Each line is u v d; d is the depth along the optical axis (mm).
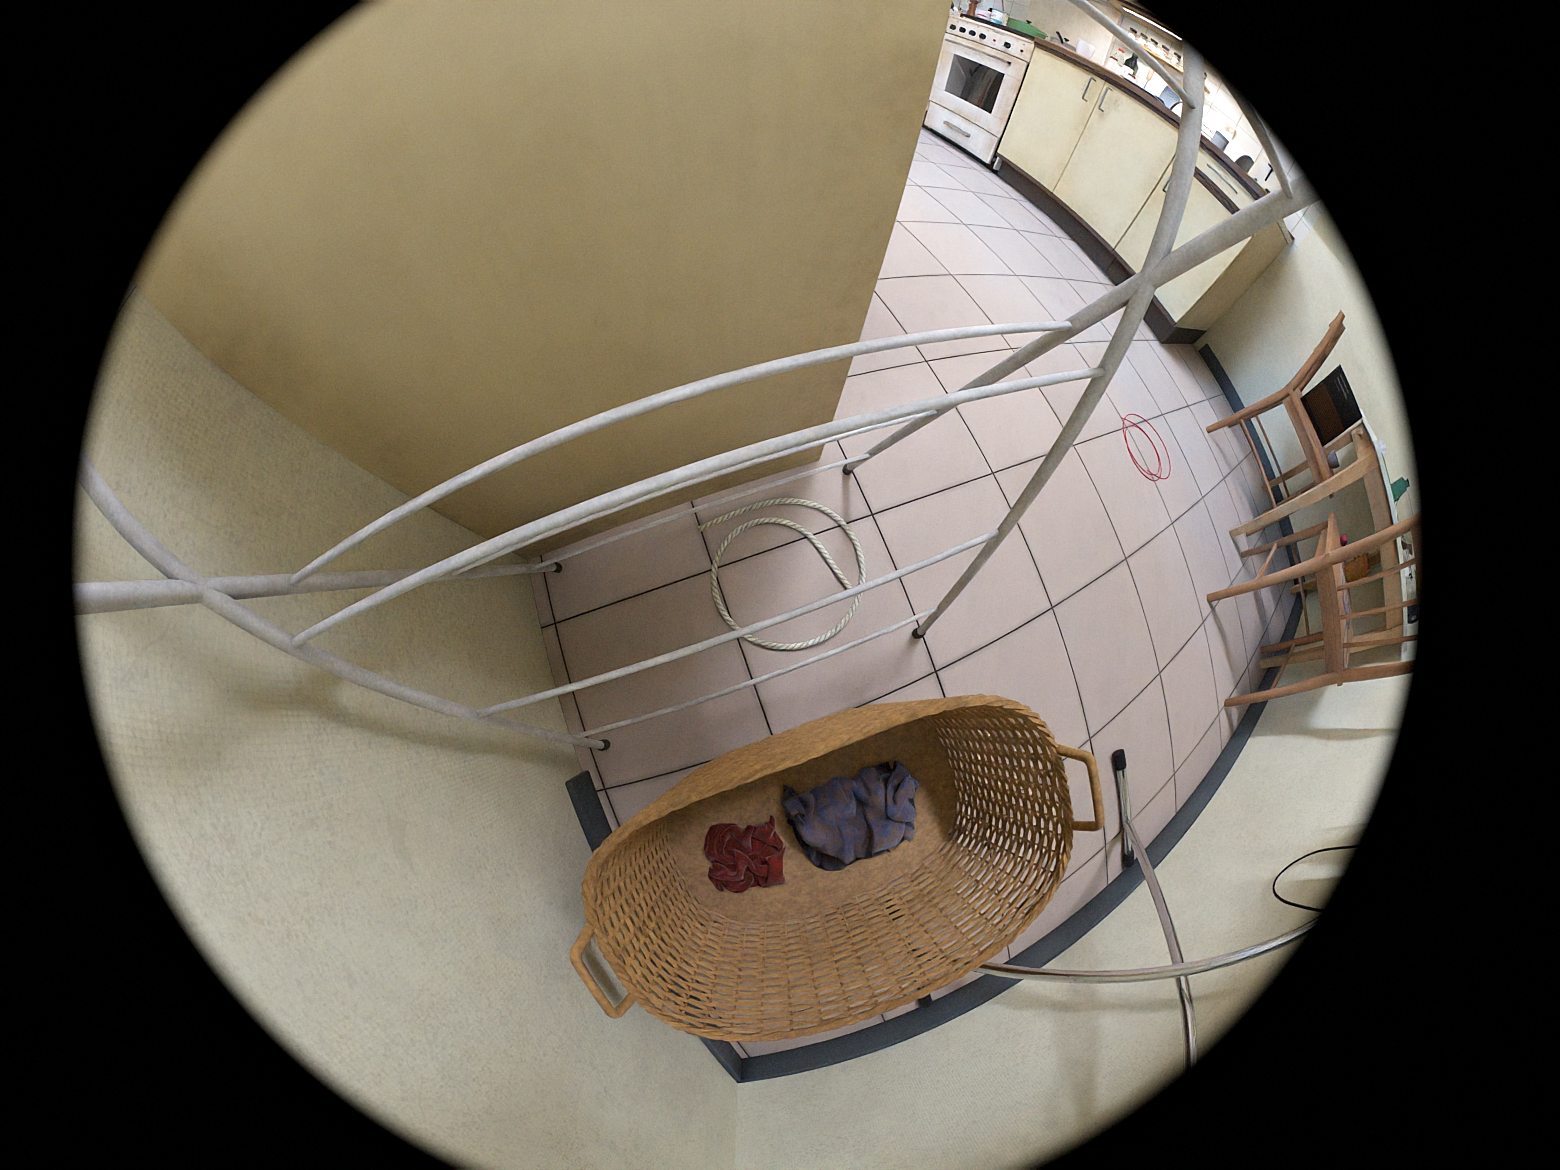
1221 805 387
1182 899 271
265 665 139
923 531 697
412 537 372
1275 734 361
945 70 858
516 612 585
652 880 460
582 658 642
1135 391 817
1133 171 525
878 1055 341
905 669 635
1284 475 604
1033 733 376
